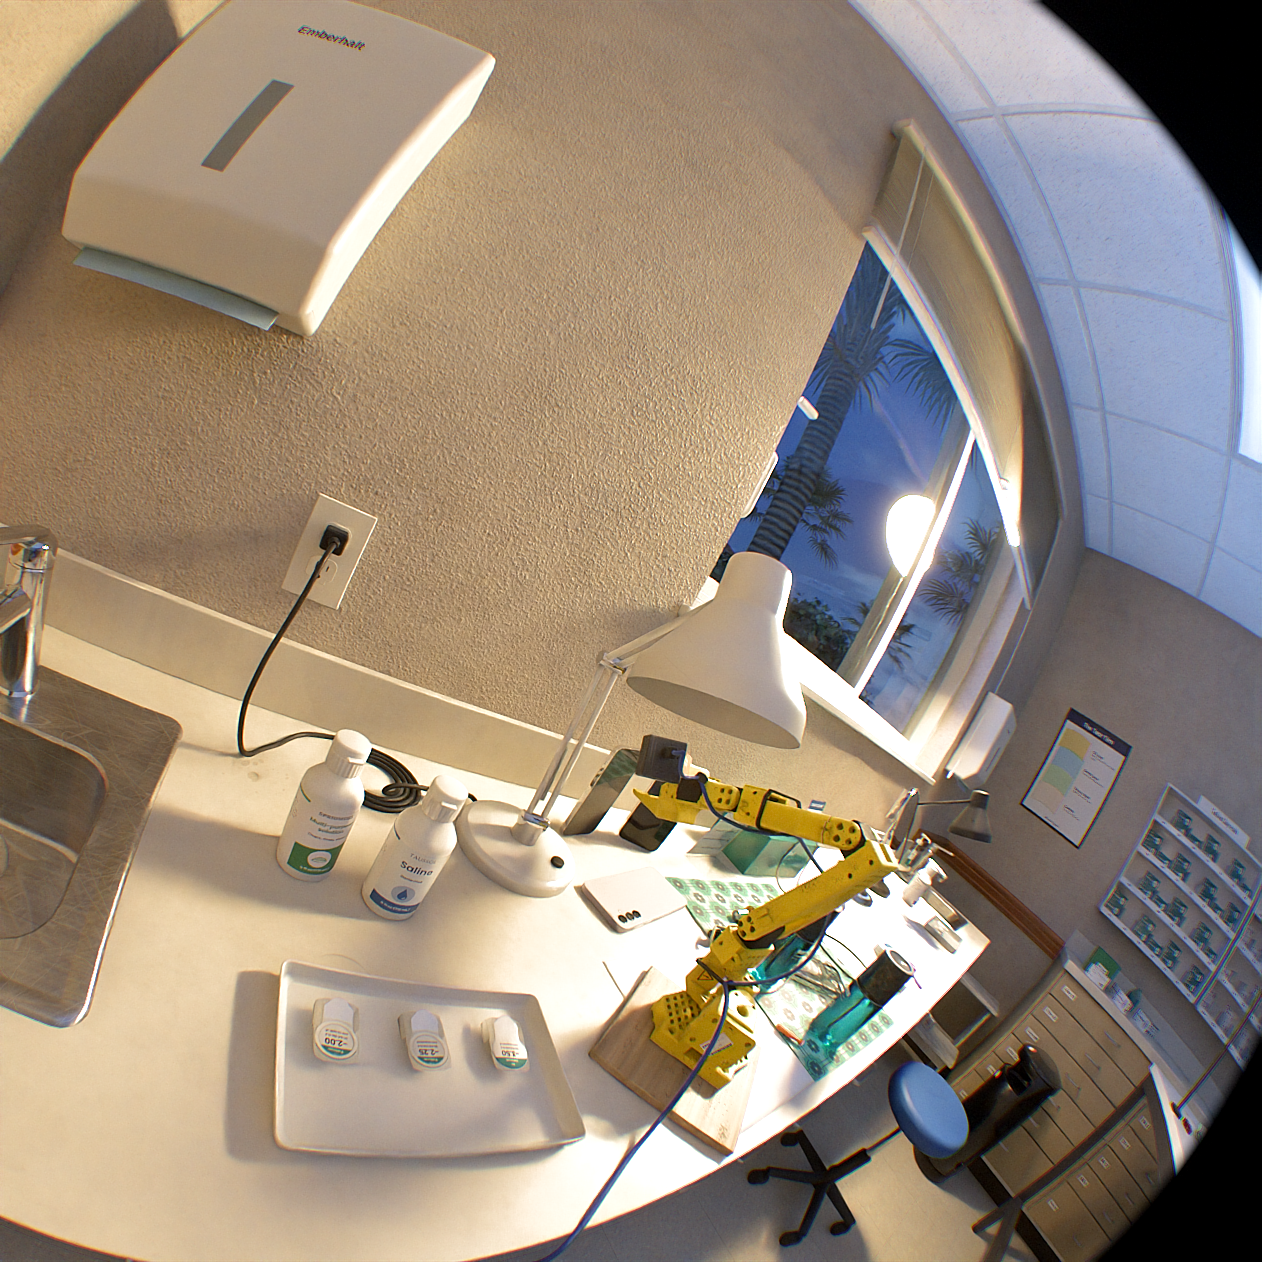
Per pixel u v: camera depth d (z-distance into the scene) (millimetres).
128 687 435
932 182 454
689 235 475
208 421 426
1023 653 1384
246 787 421
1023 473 861
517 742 681
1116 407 708
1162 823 753
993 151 376
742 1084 318
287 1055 220
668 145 410
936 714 1393
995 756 1314
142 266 283
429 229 407
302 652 541
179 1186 112
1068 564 1358
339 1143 181
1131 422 679
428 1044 266
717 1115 278
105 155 181
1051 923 1167
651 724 771
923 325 598
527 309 475
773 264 517
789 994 488
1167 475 636
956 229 512
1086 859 1125
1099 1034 538
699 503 638
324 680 562
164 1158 122
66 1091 119
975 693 1297
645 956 472
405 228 400
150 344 369
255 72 189
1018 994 1149
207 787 391
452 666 626
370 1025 269
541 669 667
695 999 388
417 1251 133
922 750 1420
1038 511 972
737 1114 282
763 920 350
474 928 409
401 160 279
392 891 360
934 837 1638
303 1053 226
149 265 286
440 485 532
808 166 450
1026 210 460
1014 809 1567
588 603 648
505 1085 266
